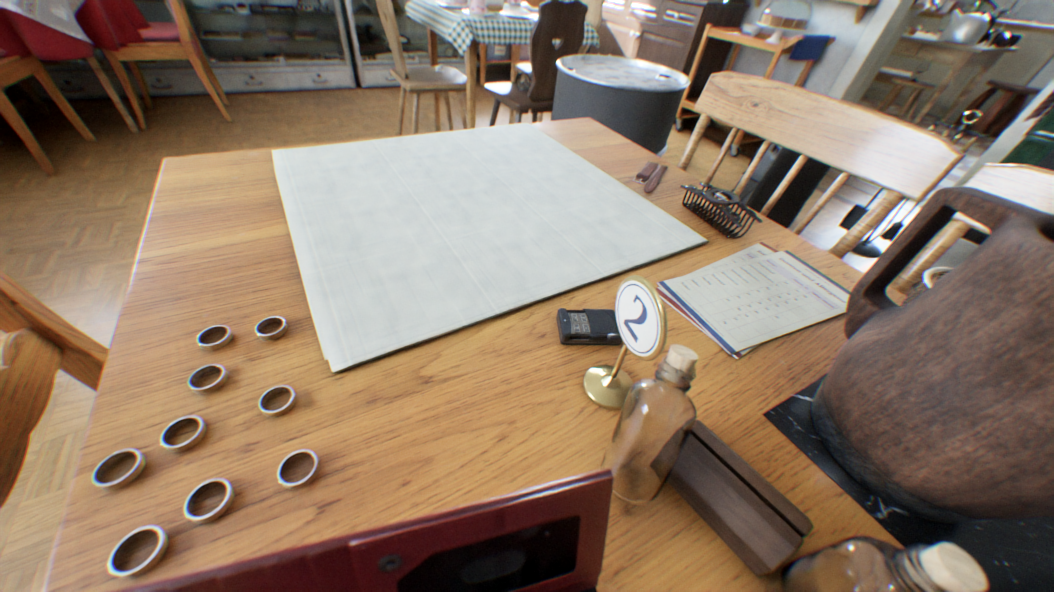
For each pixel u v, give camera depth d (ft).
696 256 1.501
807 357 1.147
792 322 1.243
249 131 8.033
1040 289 0.574
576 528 0.576
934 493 0.739
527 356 1.058
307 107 9.391
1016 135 6.412
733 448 0.906
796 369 1.107
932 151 1.735
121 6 6.575
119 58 6.902
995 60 10.588
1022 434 0.609
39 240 4.937
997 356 0.617
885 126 1.854
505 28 6.005
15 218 5.228
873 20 7.544
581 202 1.714
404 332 1.061
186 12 7.785
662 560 0.722
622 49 11.306
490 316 1.138
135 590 0.410
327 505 0.743
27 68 5.945
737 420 0.964
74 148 6.834
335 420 0.873
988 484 0.662
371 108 9.736
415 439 0.856
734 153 9.274
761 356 1.134
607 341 1.098
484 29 5.873
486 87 6.770
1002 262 0.627
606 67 4.674
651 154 2.270
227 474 0.769
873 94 15.734
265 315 1.087
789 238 1.668
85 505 0.709
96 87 8.433
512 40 6.156
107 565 0.648
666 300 1.279
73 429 3.217
